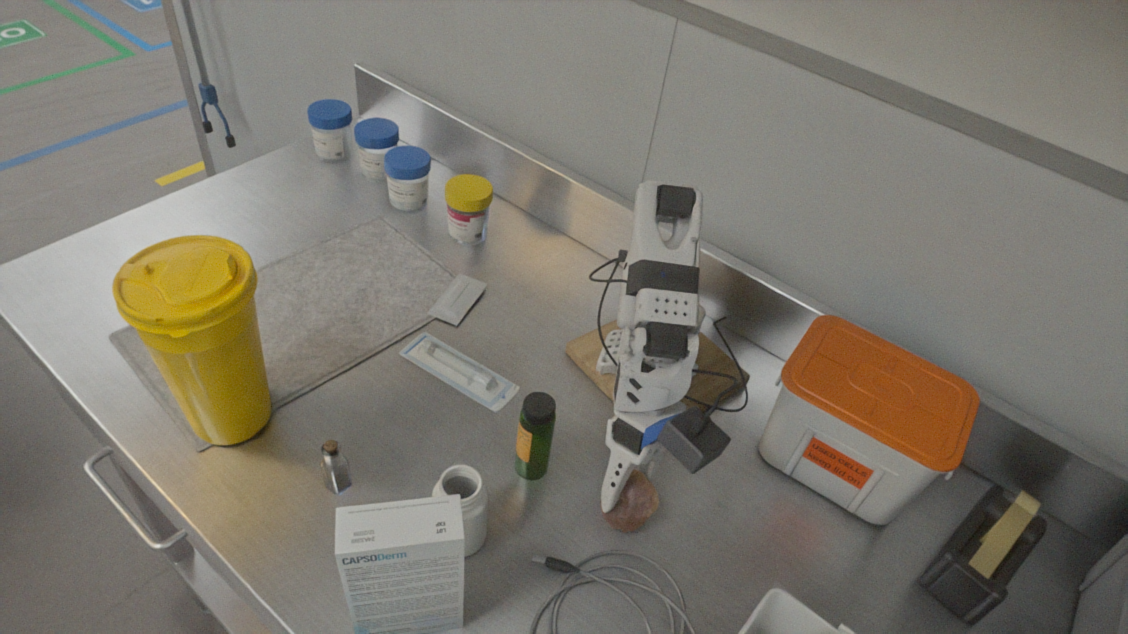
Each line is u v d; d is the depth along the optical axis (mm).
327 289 848
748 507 696
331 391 741
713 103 798
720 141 817
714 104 797
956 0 600
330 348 781
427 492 668
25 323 758
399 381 761
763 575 645
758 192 819
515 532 648
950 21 611
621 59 845
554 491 685
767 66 736
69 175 2394
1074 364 688
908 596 645
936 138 666
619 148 915
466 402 751
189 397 617
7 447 1623
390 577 495
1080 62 566
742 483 716
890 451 625
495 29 945
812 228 798
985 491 742
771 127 768
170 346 564
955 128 649
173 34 1532
